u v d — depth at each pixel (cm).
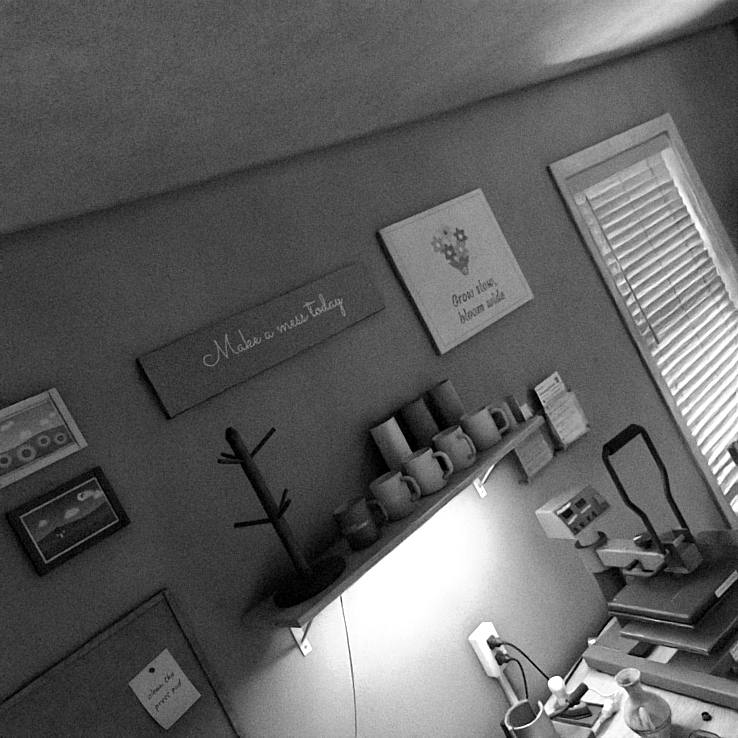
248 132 161.9
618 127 302.2
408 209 219.2
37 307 149.2
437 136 235.2
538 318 242.4
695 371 299.8
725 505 275.4
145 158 146.5
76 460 146.1
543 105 274.6
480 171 243.7
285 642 162.1
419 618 184.5
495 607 200.0
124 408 154.1
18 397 143.0
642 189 310.7
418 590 186.5
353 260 201.4
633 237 296.1
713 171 341.1
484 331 225.5
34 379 145.4
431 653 184.0
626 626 186.9
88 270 157.1
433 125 235.4
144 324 161.3
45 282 151.4
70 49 98.1
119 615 143.8
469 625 193.3
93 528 144.0
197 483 159.2
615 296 268.7
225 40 116.4
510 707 194.4
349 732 165.9
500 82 241.6
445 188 231.3
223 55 120.9
